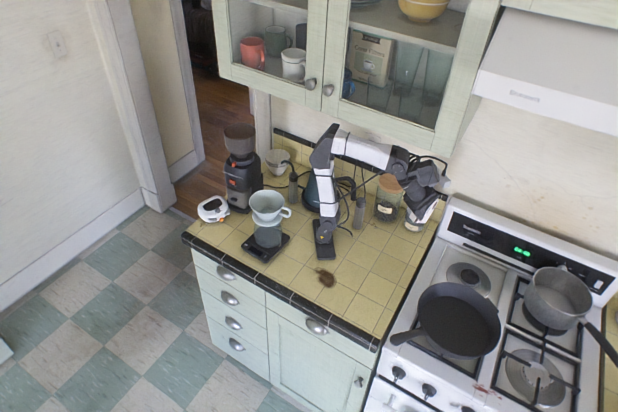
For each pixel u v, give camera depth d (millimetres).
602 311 1392
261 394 2020
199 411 1947
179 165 3151
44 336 2189
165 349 2169
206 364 2120
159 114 2806
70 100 2208
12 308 2304
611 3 746
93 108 2347
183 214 2923
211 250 1477
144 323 2275
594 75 757
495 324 1229
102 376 2046
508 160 1359
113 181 2666
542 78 781
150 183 2773
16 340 2165
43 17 1941
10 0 1802
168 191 2898
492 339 1208
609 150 1180
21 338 2174
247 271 1415
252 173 1533
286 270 1428
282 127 1838
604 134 1164
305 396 1839
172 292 2435
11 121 1985
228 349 2013
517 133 1295
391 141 1568
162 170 2768
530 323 1326
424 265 1471
